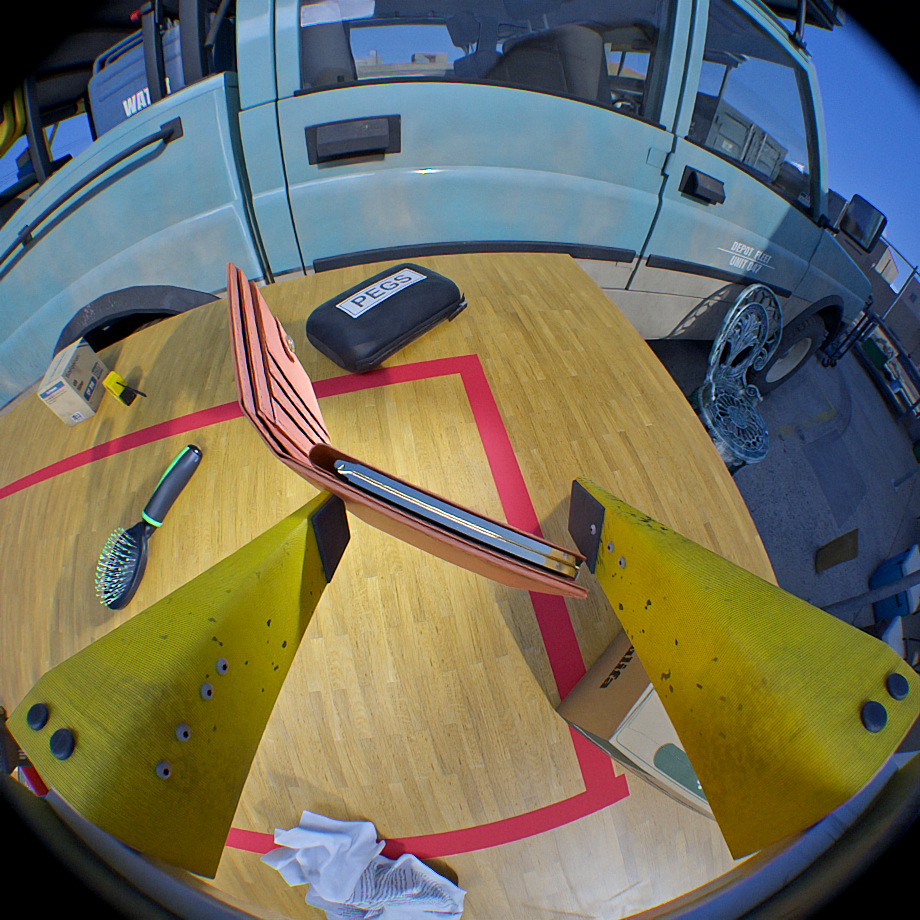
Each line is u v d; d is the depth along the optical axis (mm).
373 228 554
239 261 511
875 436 1847
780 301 962
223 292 552
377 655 240
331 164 425
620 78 3471
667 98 369
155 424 333
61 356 264
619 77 3473
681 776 114
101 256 331
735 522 323
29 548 193
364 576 274
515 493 326
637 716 141
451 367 407
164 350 408
